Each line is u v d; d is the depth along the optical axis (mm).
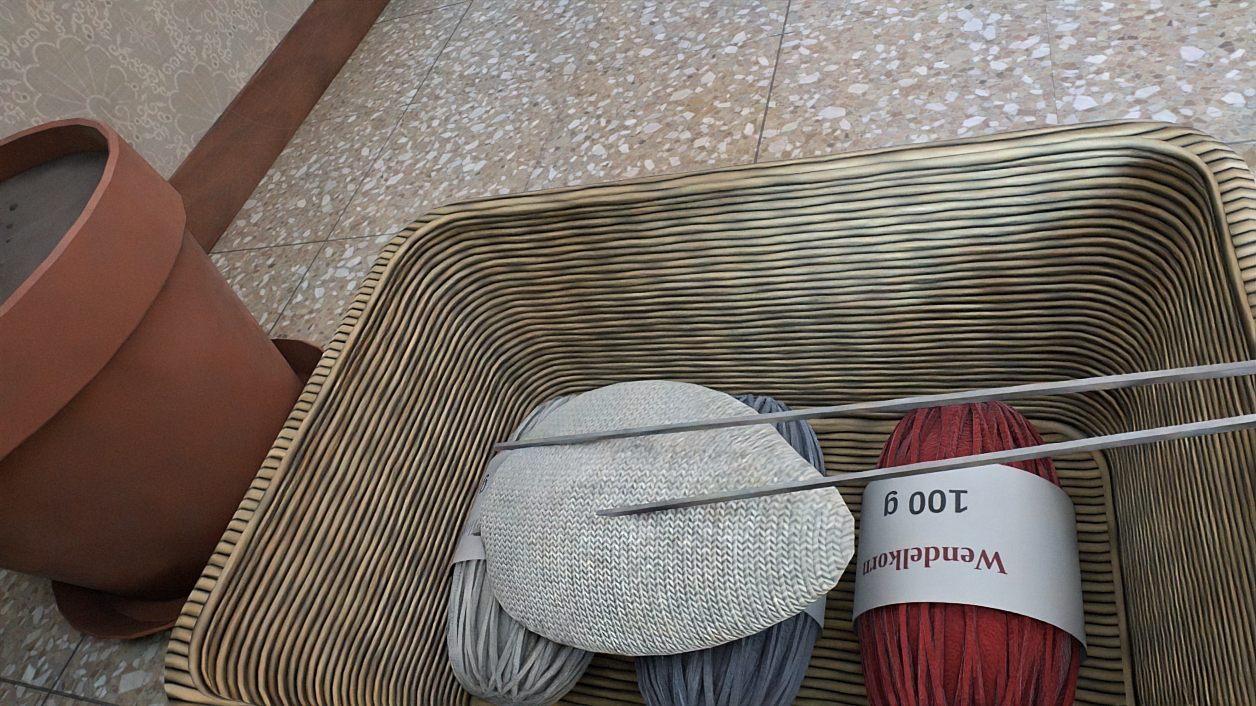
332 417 337
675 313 391
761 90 637
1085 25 554
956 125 537
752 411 334
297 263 717
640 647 288
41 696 505
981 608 271
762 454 308
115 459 402
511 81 788
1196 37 511
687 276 371
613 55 751
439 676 377
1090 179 284
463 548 361
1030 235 308
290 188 810
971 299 338
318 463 329
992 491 290
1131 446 325
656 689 306
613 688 376
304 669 313
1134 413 323
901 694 273
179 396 423
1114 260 303
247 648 294
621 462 323
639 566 294
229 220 805
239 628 293
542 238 377
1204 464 247
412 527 371
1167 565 275
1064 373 354
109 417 391
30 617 553
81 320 363
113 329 375
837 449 412
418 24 955
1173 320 283
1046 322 336
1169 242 279
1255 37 494
